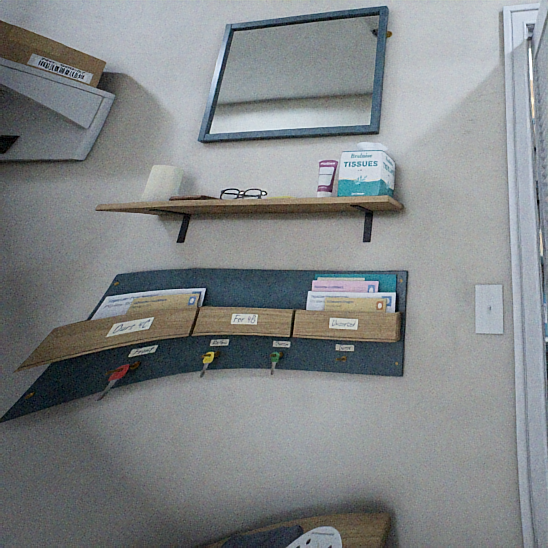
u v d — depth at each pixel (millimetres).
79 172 1165
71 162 1178
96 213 1115
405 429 824
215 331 904
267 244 1010
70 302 1038
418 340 879
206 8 1325
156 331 926
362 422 841
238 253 1015
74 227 1107
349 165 914
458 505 772
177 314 932
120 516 879
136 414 928
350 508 801
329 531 694
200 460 876
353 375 875
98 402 951
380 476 806
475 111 1043
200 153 1136
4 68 1113
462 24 1140
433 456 801
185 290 981
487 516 762
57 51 1189
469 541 759
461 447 798
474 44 1112
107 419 936
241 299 960
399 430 825
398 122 1068
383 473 806
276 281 962
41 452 940
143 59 1284
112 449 916
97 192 1137
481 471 781
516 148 980
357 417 846
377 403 849
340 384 873
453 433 808
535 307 858
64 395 956
